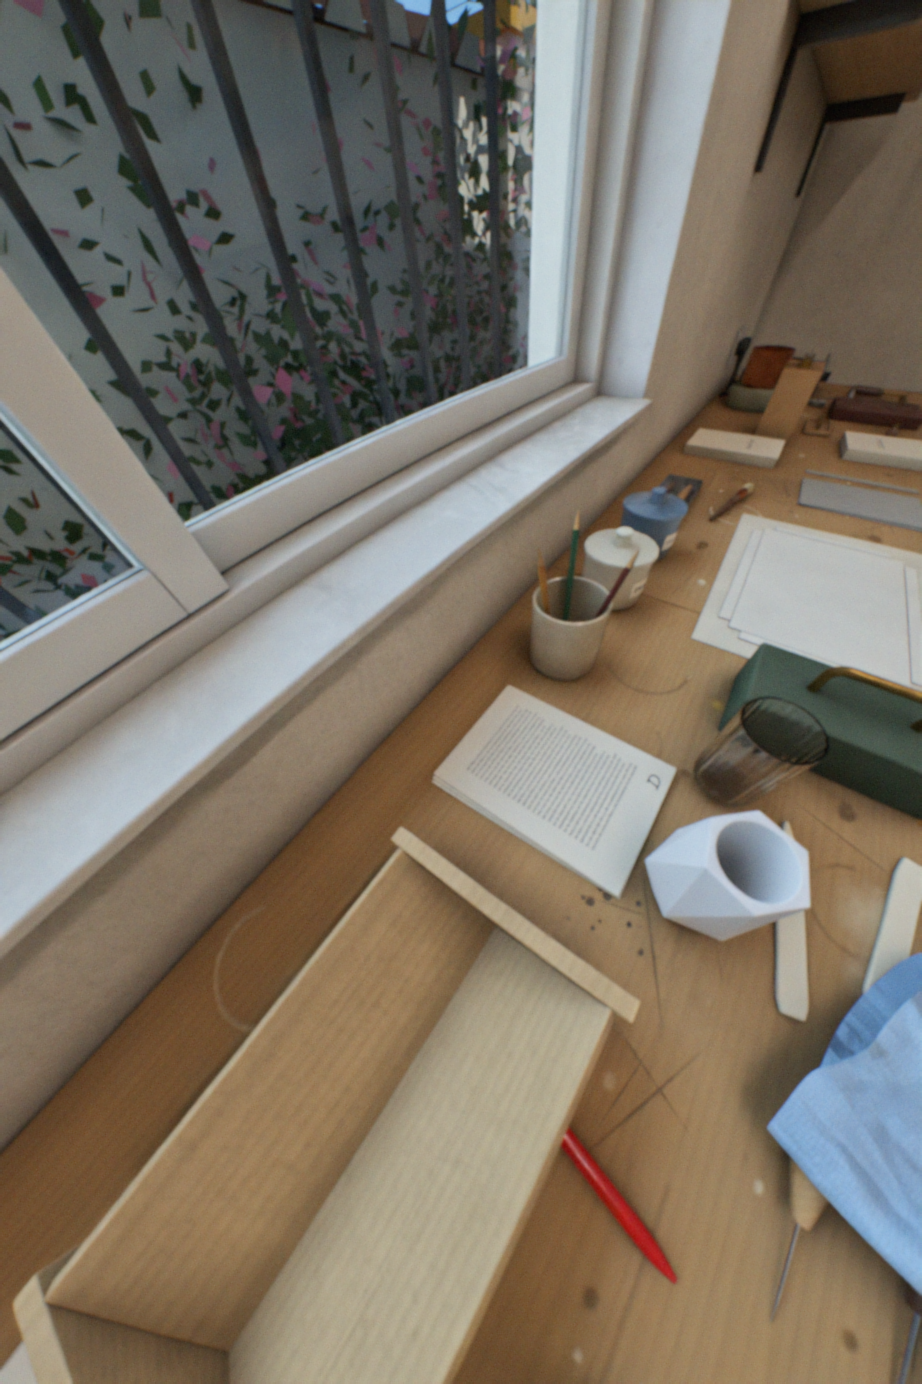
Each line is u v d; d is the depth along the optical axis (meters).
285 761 0.299
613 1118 0.212
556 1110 0.158
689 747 0.365
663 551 0.544
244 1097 0.174
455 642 0.447
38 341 0.154
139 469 0.206
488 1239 0.136
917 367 1.052
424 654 0.402
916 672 0.391
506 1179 0.148
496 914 0.209
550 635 0.377
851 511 0.611
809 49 0.514
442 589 0.374
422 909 0.237
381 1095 0.205
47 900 0.171
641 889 0.292
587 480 0.558
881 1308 0.155
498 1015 0.209
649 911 0.281
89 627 0.220
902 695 0.276
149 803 0.199
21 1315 0.125
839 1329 0.153
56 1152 0.217
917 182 0.834
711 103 0.359
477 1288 0.127
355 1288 0.146
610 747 0.367
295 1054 0.189
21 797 0.208
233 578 0.298
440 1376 0.113
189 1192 0.157
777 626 0.454
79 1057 0.246
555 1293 0.171
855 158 0.862
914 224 0.880
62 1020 0.223
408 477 0.396
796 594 0.488
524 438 0.512
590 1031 0.175
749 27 0.349
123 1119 0.227
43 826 0.195
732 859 0.257
